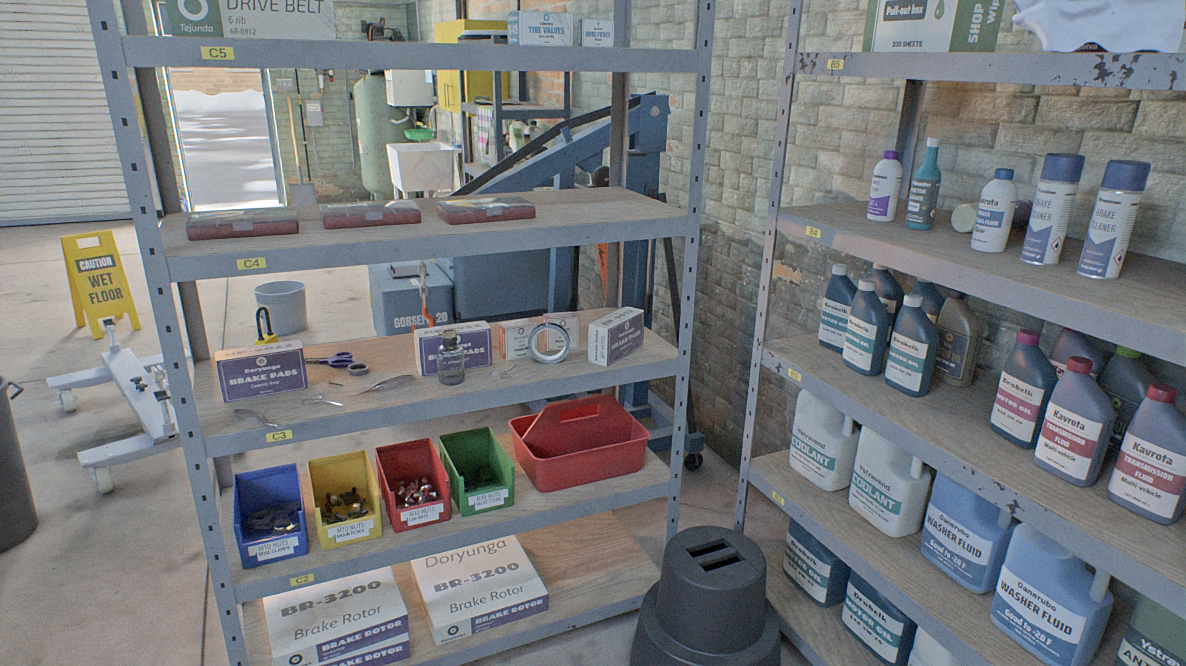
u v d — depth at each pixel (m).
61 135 6.838
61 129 6.822
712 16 1.616
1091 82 1.123
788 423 2.674
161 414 2.997
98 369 3.523
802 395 2.033
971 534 1.601
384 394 1.672
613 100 2.060
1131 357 1.411
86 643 2.097
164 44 1.223
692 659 1.824
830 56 1.616
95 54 6.736
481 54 1.441
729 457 3.074
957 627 1.534
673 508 2.088
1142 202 1.496
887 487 1.792
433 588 2.077
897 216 1.808
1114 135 1.527
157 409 3.037
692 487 2.918
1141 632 1.324
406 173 6.085
